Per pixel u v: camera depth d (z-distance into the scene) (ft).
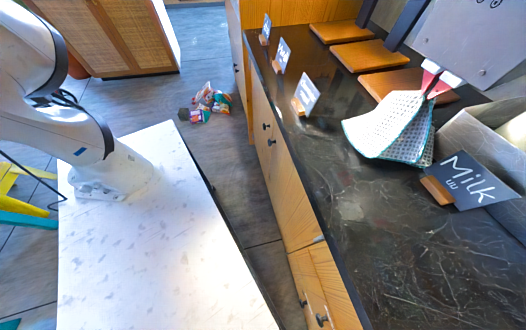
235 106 5.802
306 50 2.095
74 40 5.199
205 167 4.496
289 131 1.382
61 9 4.681
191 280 1.286
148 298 1.227
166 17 6.094
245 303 1.219
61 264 1.334
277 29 2.399
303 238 1.847
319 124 1.428
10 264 3.306
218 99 5.583
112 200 1.578
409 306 0.804
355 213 1.032
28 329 2.846
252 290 1.259
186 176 1.757
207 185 3.472
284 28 2.419
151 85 6.345
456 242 0.956
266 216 3.834
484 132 0.979
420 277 0.865
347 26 2.325
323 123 1.435
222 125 5.320
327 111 1.515
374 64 1.824
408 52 2.079
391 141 1.091
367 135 1.282
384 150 1.115
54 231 3.608
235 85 6.432
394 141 1.077
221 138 5.037
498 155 0.951
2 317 2.927
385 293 0.827
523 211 0.923
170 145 1.969
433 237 0.967
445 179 1.065
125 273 1.304
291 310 2.973
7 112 0.833
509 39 0.585
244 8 2.343
